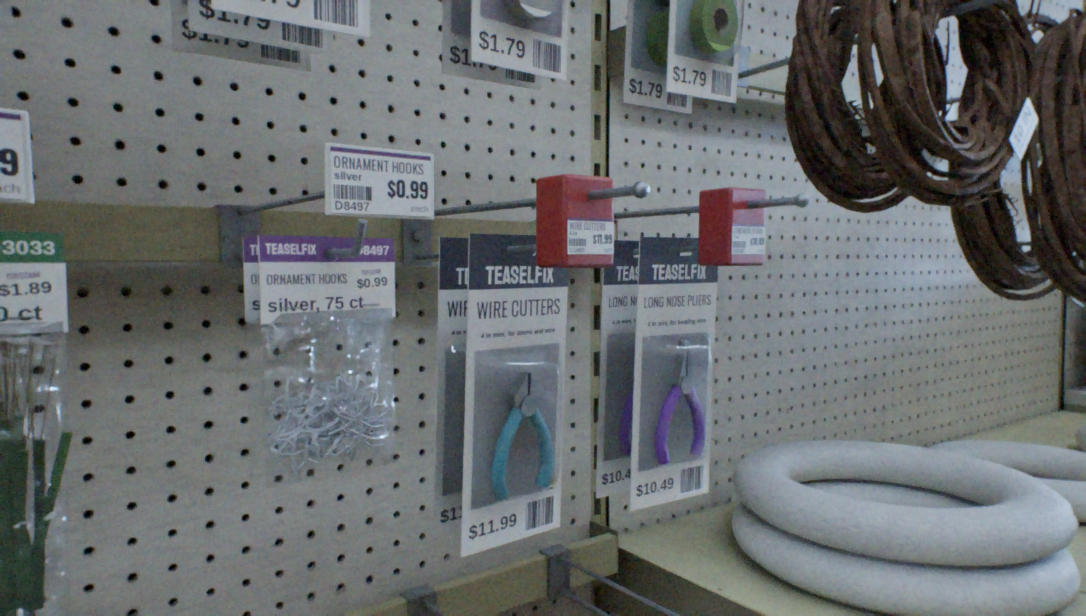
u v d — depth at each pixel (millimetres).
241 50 471
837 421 1088
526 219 745
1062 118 789
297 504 620
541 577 721
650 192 847
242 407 590
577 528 802
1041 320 1485
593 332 810
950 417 1287
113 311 536
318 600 634
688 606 726
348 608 651
